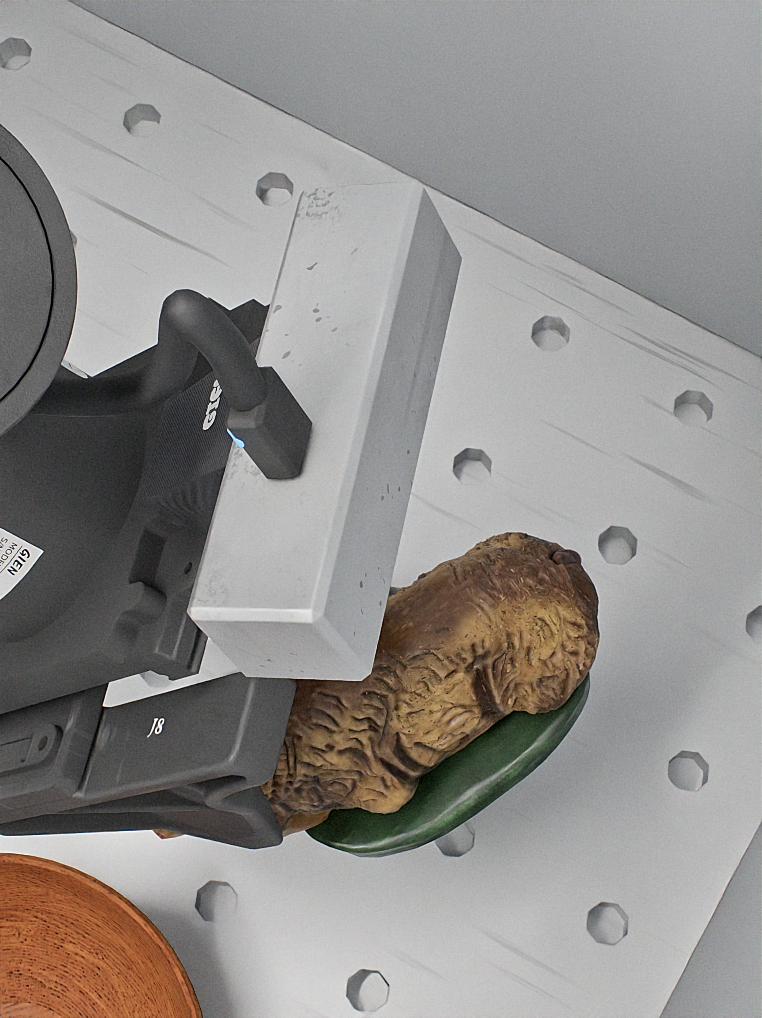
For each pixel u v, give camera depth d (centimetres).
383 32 56.3
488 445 61.5
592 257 62.3
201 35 63.0
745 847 57.7
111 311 62.9
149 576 37.1
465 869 57.6
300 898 57.4
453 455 61.4
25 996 55.8
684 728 58.8
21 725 41.7
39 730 40.5
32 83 65.3
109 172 64.3
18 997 55.8
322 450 32.7
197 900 57.8
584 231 60.9
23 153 29.8
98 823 44.7
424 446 61.5
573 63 52.2
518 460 61.3
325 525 31.9
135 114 65.6
